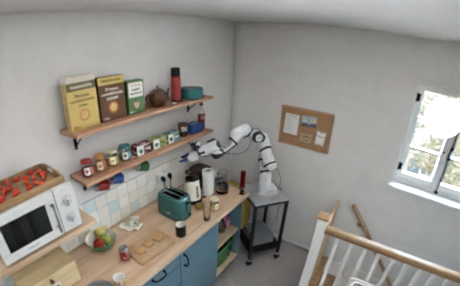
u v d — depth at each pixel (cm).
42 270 139.4
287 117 265.0
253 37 251.1
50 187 119.4
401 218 230.1
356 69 206.9
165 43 193.5
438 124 138.4
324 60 220.7
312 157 266.8
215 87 263.5
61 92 134.9
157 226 206.9
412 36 167.4
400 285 252.7
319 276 274.8
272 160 247.0
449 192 201.4
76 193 172.2
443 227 205.2
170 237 193.0
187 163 262.9
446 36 134.7
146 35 176.8
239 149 317.9
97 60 153.8
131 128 194.9
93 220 141.9
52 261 146.4
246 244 291.6
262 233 291.3
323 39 212.8
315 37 216.2
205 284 244.4
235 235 283.2
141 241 188.5
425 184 214.3
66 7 114.7
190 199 212.9
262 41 247.6
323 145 253.5
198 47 224.6
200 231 202.2
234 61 275.0
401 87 189.2
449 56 156.8
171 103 202.1
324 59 220.3
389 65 188.2
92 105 147.6
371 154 228.2
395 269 251.0
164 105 193.9
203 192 247.0
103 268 166.7
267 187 264.1
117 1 118.1
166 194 211.4
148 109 185.5
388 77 192.8
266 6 140.3
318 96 238.3
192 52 220.7
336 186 262.4
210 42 235.1
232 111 302.6
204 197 236.9
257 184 287.7
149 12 171.0
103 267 167.4
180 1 131.0
